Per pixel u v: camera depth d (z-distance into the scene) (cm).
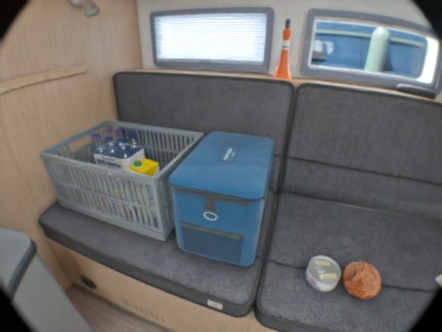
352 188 84.6
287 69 86.9
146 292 70.6
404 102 67.0
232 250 56.7
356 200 86.0
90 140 97.4
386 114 70.0
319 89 75.2
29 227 74.5
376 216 78.0
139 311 83.0
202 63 106.9
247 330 60.7
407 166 74.0
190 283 57.5
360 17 76.8
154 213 74.7
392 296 50.5
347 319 47.2
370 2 75.3
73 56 80.5
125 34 104.1
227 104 87.5
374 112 71.1
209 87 87.3
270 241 70.3
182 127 98.7
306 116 79.7
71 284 96.8
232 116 88.8
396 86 83.4
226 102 87.4
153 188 58.1
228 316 59.8
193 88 89.6
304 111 79.3
